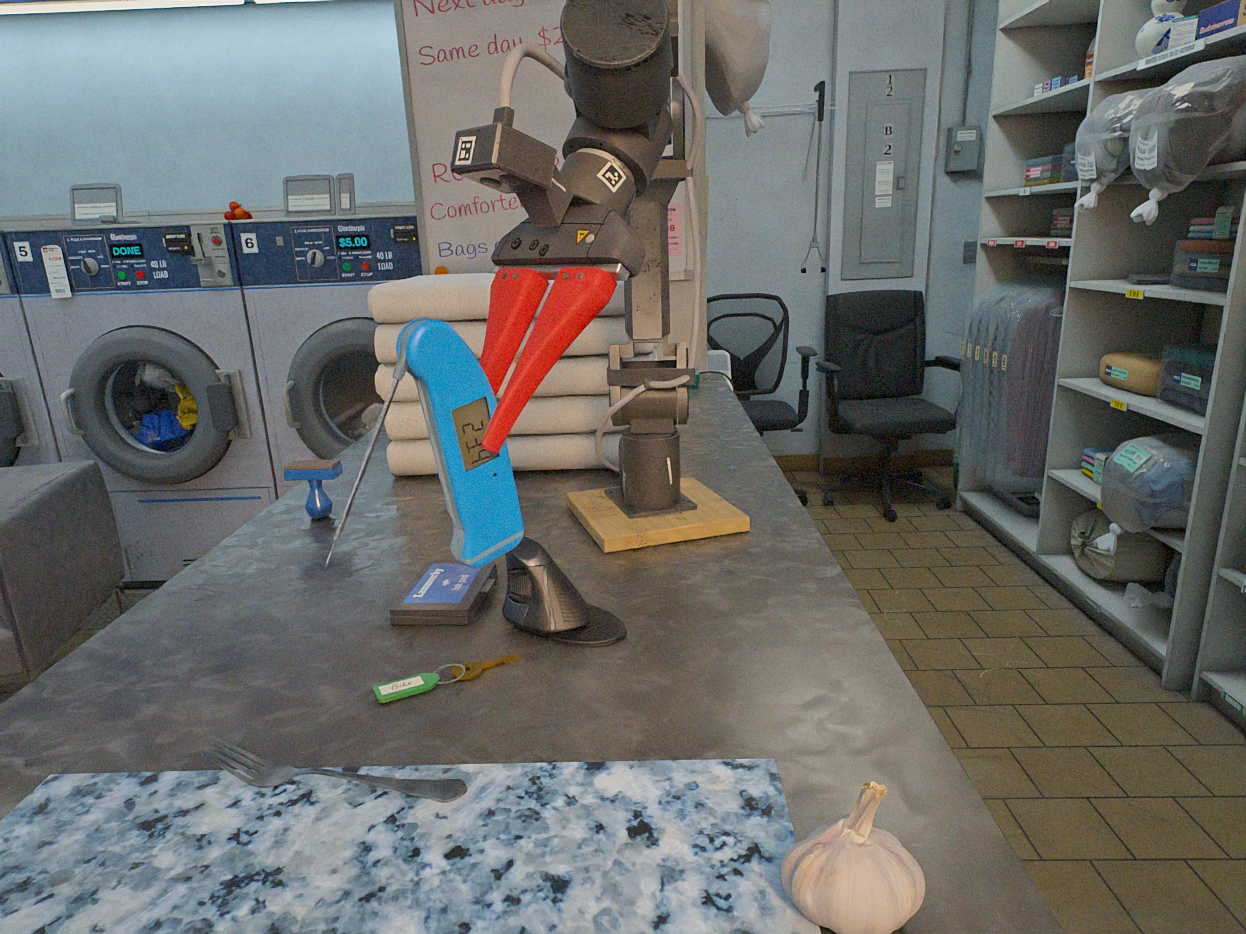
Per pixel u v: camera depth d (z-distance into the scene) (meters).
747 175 4.311
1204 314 2.911
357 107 4.266
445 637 0.667
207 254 2.734
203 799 0.479
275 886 0.412
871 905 0.349
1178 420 2.337
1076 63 3.425
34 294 2.791
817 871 0.361
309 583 0.785
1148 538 2.776
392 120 4.279
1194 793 2.006
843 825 0.373
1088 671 2.552
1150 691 2.434
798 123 4.233
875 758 0.494
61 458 2.956
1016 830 1.906
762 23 2.080
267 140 4.324
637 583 0.754
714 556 0.808
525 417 1.089
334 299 2.769
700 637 0.649
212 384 2.807
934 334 4.522
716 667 0.604
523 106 1.687
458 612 0.682
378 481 1.112
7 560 2.136
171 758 0.524
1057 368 2.993
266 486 2.967
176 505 2.994
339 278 2.748
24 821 0.468
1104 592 2.854
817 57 4.144
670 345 0.863
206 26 4.177
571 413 1.085
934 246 4.390
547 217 0.481
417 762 0.509
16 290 2.790
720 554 0.812
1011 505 3.718
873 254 4.306
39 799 0.486
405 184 4.368
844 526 3.852
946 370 4.577
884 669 0.592
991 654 2.672
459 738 0.531
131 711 0.580
